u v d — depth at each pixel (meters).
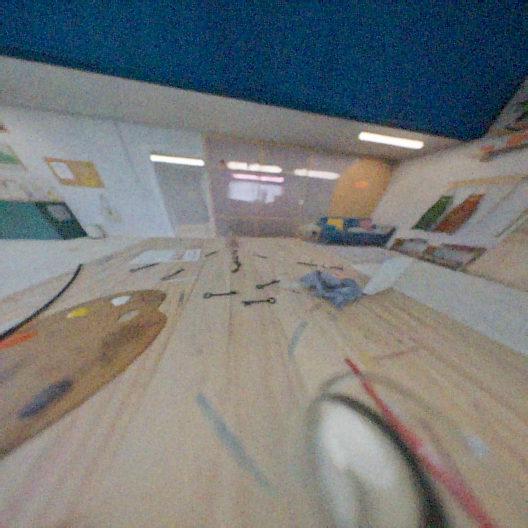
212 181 5.799
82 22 1.172
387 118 1.861
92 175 2.564
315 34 1.388
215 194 6.118
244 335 0.226
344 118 1.891
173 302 0.292
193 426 0.131
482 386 0.175
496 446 0.129
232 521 0.093
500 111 2.009
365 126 2.045
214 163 4.295
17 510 0.092
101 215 2.980
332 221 3.421
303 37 1.388
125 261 0.474
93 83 1.541
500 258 1.881
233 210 3.531
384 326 0.260
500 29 1.547
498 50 1.642
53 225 2.554
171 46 1.300
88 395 0.146
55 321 0.229
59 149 2.323
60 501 0.096
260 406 0.147
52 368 0.167
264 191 4.776
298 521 0.094
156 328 0.227
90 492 0.099
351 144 2.612
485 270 1.996
